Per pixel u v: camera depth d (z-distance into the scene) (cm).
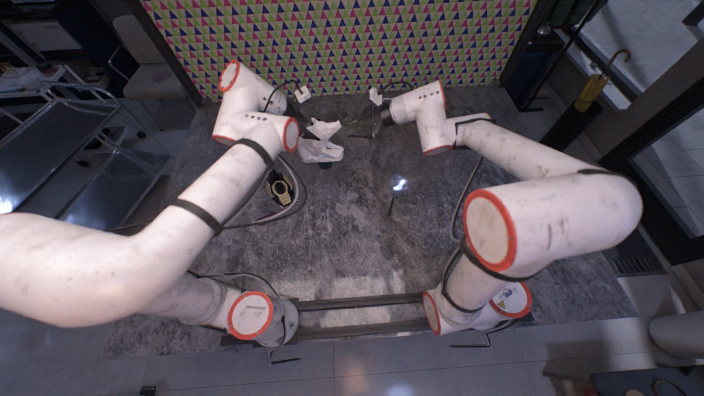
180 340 82.8
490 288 43.7
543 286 89.0
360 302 84.7
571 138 218.4
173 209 35.4
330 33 117.6
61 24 223.4
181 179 116.8
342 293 89.2
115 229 44.6
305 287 90.6
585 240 30.3
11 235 29.2
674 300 169.4
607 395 110.6
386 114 70.4
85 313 27.6
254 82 57.6
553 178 33.5
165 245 32.1
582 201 30.0
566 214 29.5
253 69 129.8
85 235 30.6
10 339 166.1
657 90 181.2
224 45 118.9
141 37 226.3
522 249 29.3
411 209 106.0
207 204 37.7
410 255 95.8
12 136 156.9
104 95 289.7
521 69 153.8
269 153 50.3
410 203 107.5
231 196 41.3
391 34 119.9
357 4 108.5
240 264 95.5
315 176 116.0
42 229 30.5
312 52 124.5
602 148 223.7
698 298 166.0
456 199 108.1
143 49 233.4
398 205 107.2
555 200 30.1
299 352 158.7
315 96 145.6
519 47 125.8
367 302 84.7
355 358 156.4
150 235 32.1
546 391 146.0
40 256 27.5
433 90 64.0
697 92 161.9
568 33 258.9
